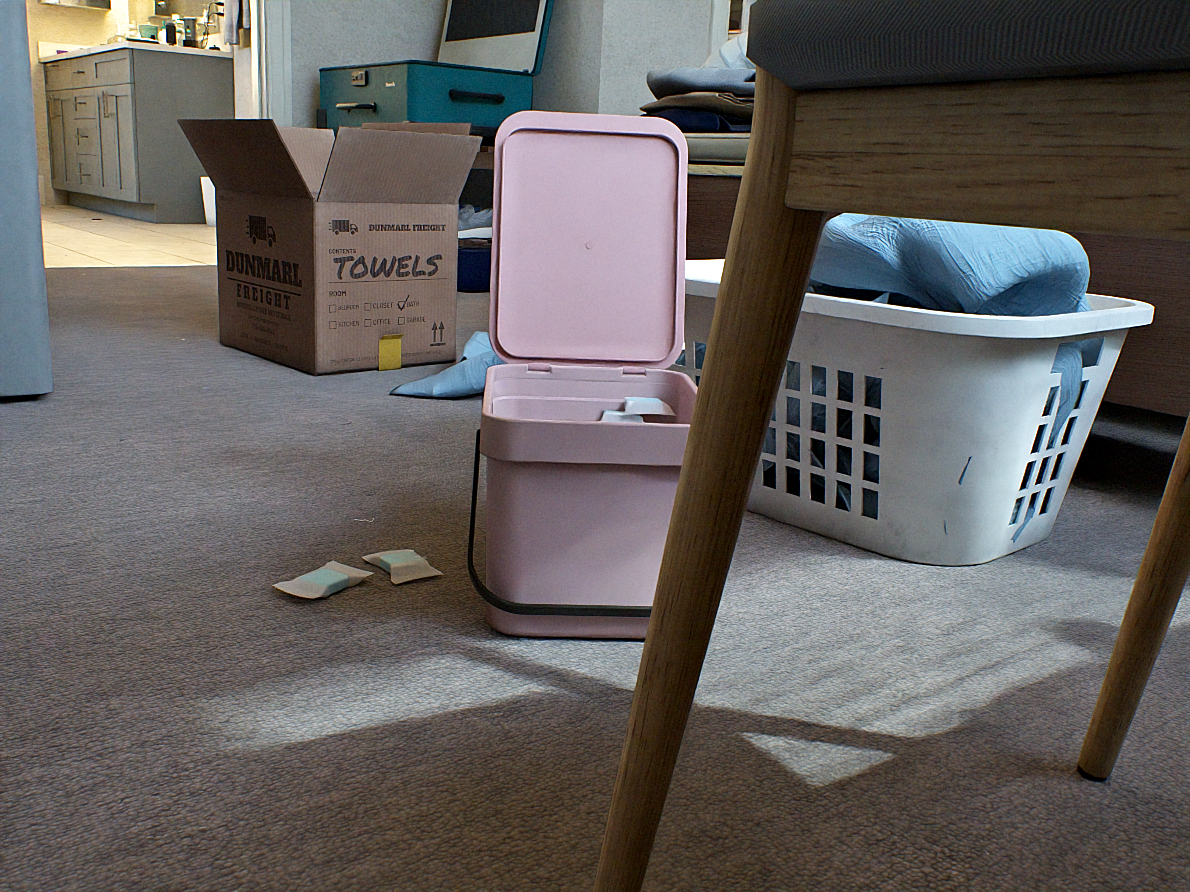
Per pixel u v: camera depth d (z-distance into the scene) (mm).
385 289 2030
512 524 894
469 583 1041
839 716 817
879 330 1098
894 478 1133
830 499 1205
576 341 1125
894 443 1121
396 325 2063
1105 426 1880
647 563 910
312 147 2358
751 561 1137
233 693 808
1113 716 721
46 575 1012
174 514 1198
